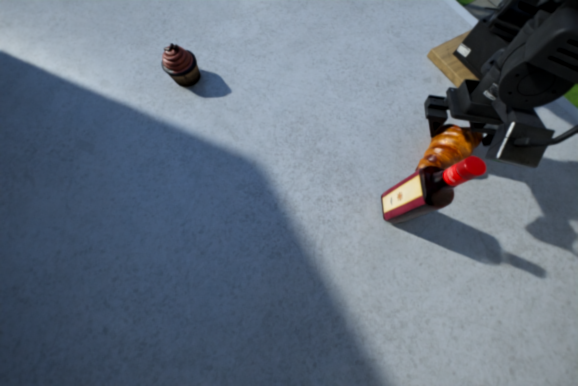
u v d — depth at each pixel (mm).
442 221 356
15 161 370
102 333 297
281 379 286
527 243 349
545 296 325
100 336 296
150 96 417
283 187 368
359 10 503
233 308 310
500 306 320
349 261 334
